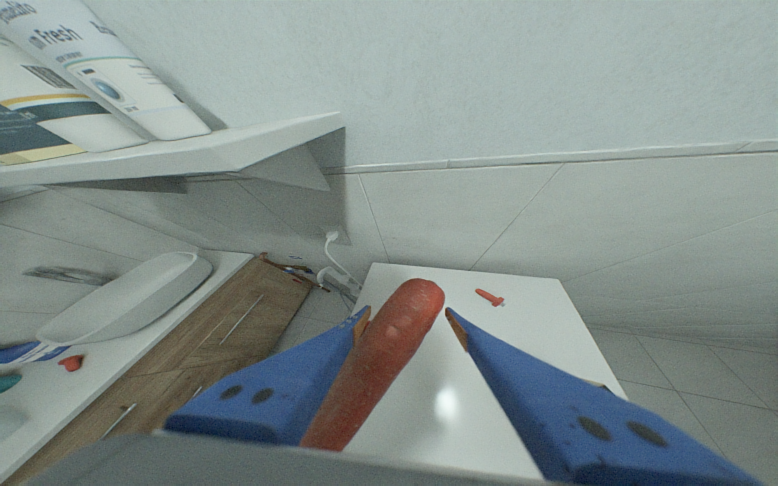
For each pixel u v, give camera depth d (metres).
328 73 0.169
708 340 0.849
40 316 0.546
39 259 0.535
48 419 0.415
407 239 0.439
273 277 0.958
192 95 0.210
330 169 0.273
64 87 0.148
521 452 0.235
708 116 0.151
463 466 0.233
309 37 0.149
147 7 0.149
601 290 0.521
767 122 0.148
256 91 0.194
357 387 0.081
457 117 0.184
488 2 0.119
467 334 0.077
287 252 0.717
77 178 0.143
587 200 0.245
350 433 0.076
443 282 0.453
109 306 0.611
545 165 0.210
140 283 0.676
